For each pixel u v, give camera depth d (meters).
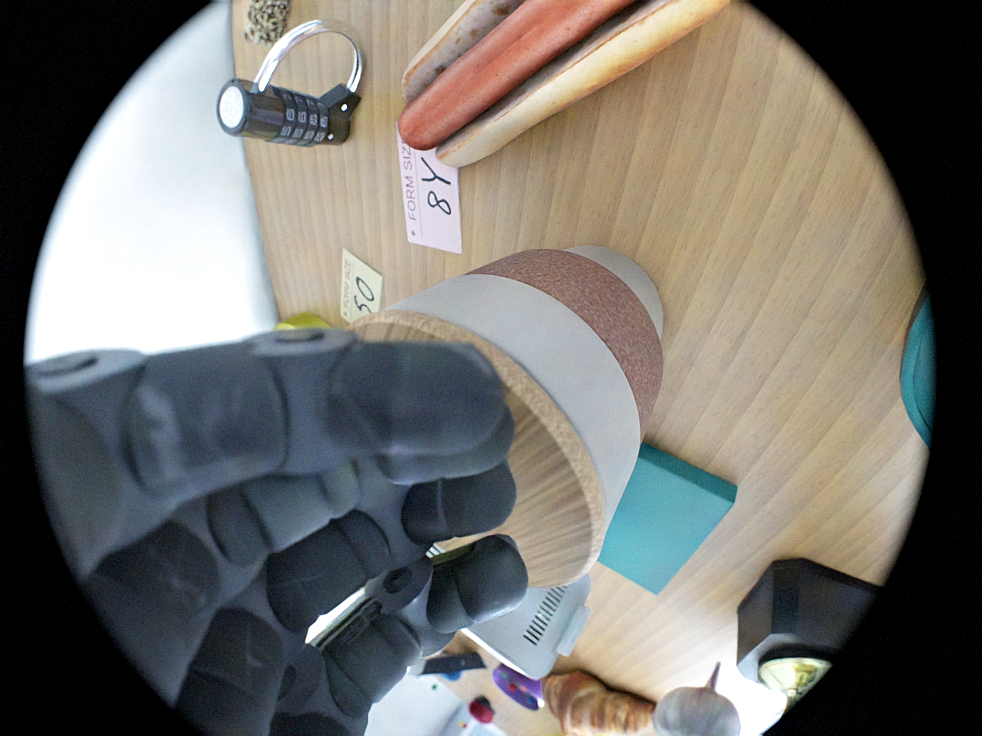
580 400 0.083
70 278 0.225
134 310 0.276
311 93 0.212
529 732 0.690
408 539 0.069
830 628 0.147
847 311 0.121
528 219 0.177
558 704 0.363
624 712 0.336
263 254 0.350
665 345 0.168
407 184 0.205
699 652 0.260
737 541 0.195
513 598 0.068
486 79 0.122
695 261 0.144
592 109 0.138
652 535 0.213
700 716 0.201
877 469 0.136
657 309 0.149
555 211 0.167
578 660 0.381
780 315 0.135
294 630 0.056
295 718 0.051
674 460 0.191
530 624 0.251
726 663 0.249
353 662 0.061
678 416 0.181
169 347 0.314
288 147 0.248
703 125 0.121
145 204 0.248
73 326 0.240
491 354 0.077
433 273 0.228
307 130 0.178
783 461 0.160
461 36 0.125
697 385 0.168
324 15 0.179
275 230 0.307
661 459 0.191
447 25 0.122
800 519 0.167
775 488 0.168
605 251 0.153
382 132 0.198
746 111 0.111
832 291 0.121
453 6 0.145
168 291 0.292
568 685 0.370
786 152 0.110
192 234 0.288
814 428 0.146
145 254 0.265
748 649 0.178
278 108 0.159
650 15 0.088
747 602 0.203
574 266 0.118
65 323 0.234
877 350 0.119
